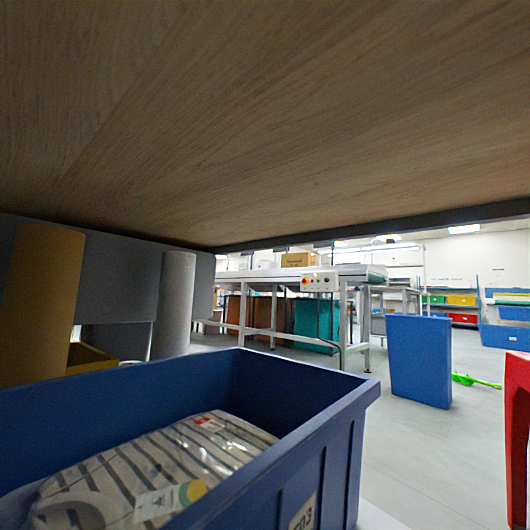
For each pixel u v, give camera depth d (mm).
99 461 394
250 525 230
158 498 324
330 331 2673
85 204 587
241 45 198
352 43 194
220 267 14315
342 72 217
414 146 314
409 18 178
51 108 282
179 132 307
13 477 371
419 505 762
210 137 314
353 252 7248
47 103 275
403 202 487
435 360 1467
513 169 361
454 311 7035
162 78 232
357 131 290
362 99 245
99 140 333
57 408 410
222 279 2708
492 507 787
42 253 482
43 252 483
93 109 278
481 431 1231
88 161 389
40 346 472
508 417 726
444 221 517
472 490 845
